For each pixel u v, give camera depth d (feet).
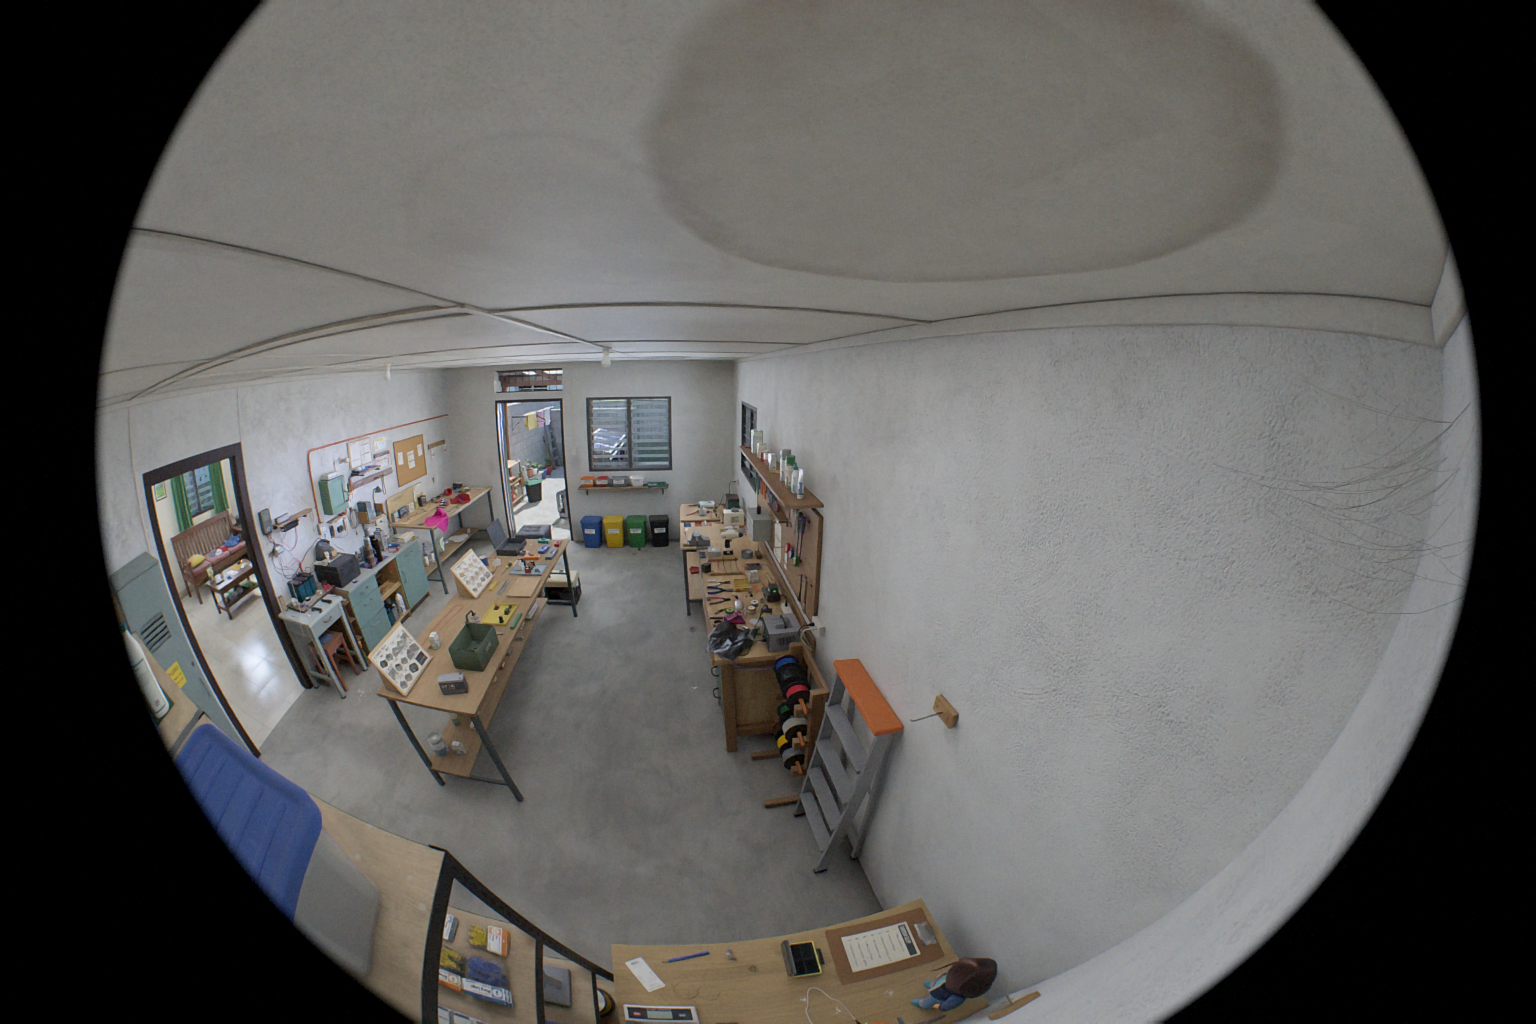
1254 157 0.327
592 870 4.114
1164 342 1.575
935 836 3.127
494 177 0.792
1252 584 1.036
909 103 0.612
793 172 0.972
